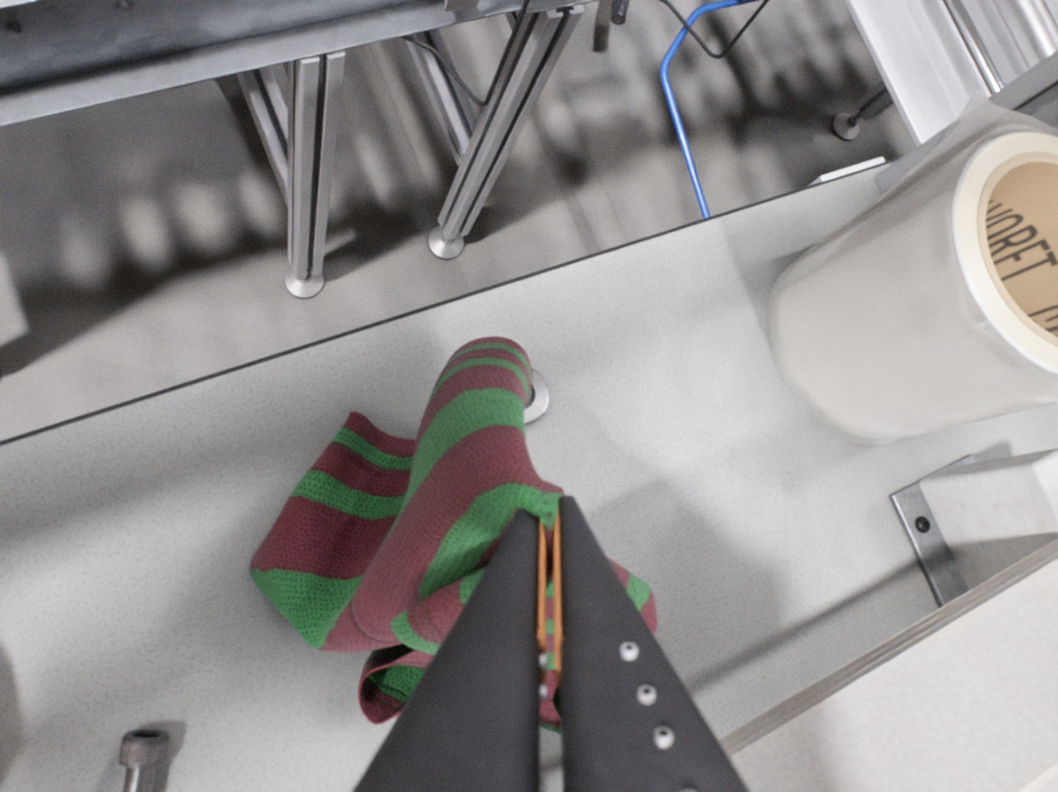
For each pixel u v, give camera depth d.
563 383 0.384
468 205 1.174
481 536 0.191
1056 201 0.348
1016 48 0.736
